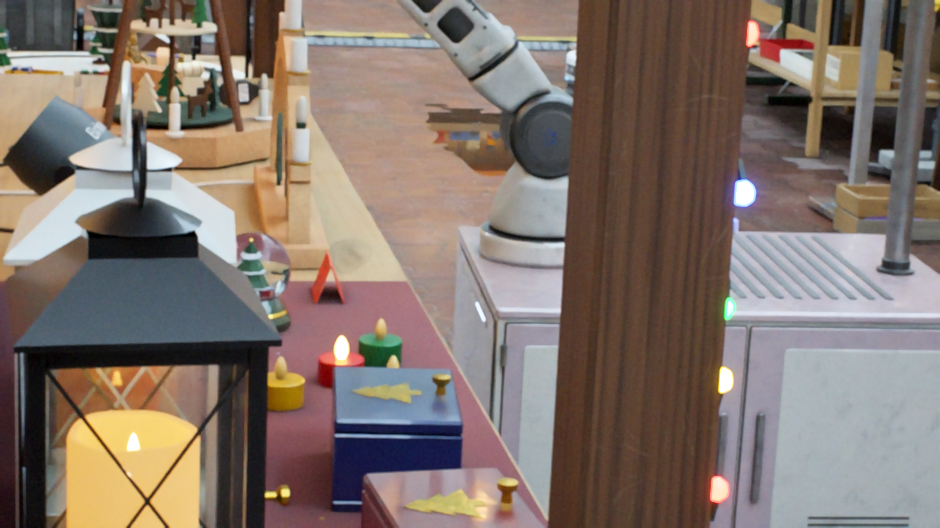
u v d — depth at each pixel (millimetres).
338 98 8343
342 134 7525
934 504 2965
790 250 3254
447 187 6658
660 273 975
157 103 2633
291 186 2018
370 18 11022
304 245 2019
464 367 3180
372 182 6684
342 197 2365
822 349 2888
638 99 951
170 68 2565
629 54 945
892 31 8885
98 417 1164
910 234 3121
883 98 7501
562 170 3055
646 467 998
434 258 5684
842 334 2885
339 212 2285
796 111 8562
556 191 3047
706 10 947
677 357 987
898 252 3121
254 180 2387
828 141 7872
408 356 1731
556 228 3060
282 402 1566
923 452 2943
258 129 2542
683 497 1006
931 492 2960
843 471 2936
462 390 1643
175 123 2461
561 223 3061
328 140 7402
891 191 3113
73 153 1950
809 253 3240
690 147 962
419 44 9971
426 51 9842
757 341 2873
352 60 9426
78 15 9256
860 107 6424
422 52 9803
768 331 2872
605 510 1000
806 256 3209
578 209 1001
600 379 982
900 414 2924
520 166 3111
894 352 2900
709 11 947
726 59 954
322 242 2035
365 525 1242
